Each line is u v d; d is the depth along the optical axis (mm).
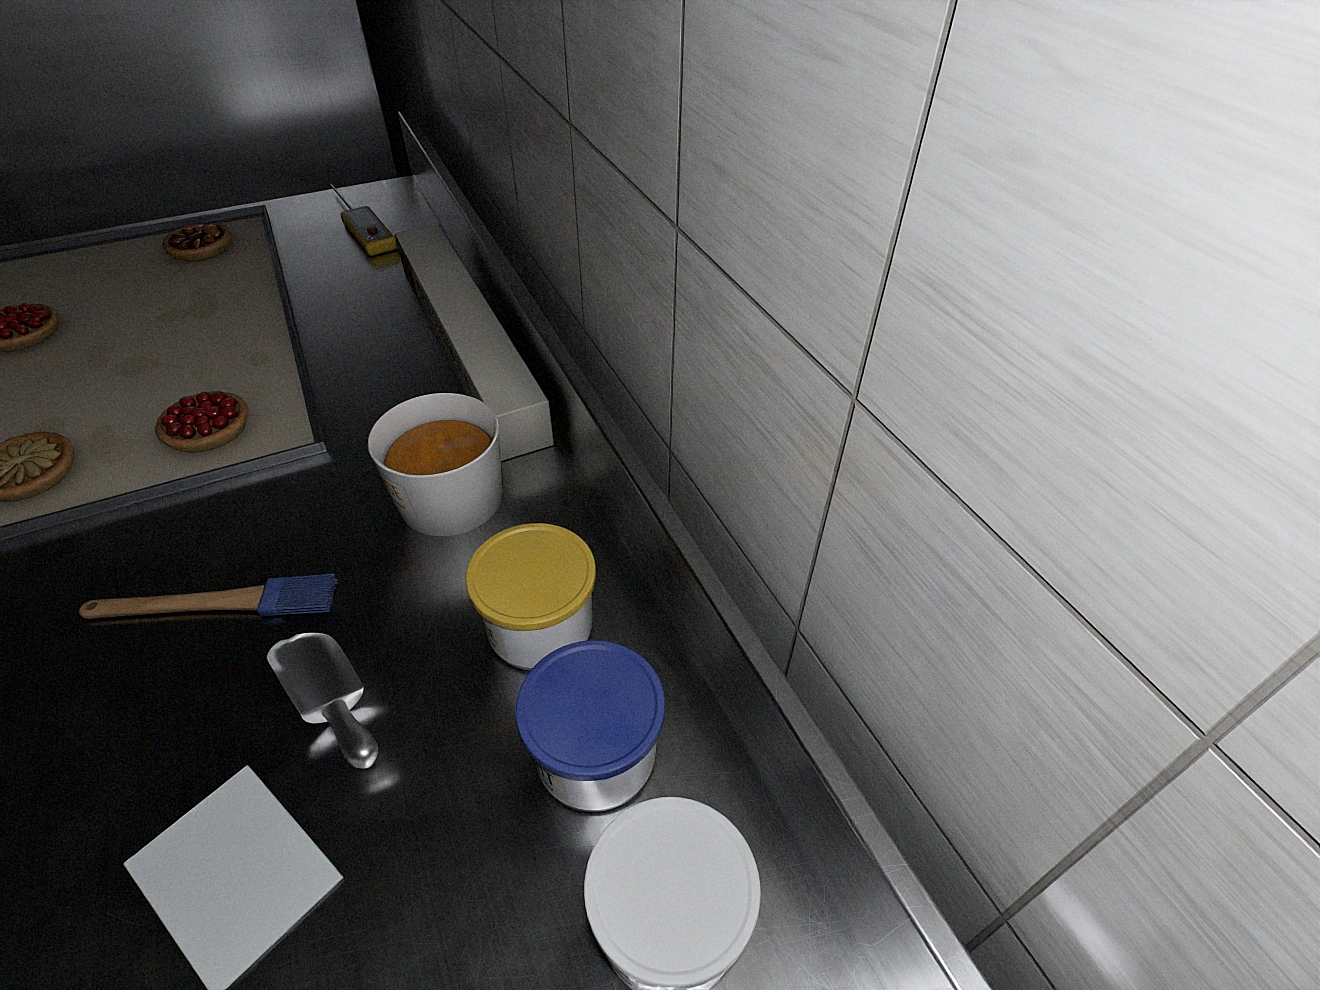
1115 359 240
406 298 999
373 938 477
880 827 428
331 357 906
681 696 596
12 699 590
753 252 423
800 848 516
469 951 472
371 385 869
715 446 554
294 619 644
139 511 730
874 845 421
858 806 437
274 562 687
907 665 407
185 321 952
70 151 1190
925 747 415
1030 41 234
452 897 494
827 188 346
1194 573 238
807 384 413
